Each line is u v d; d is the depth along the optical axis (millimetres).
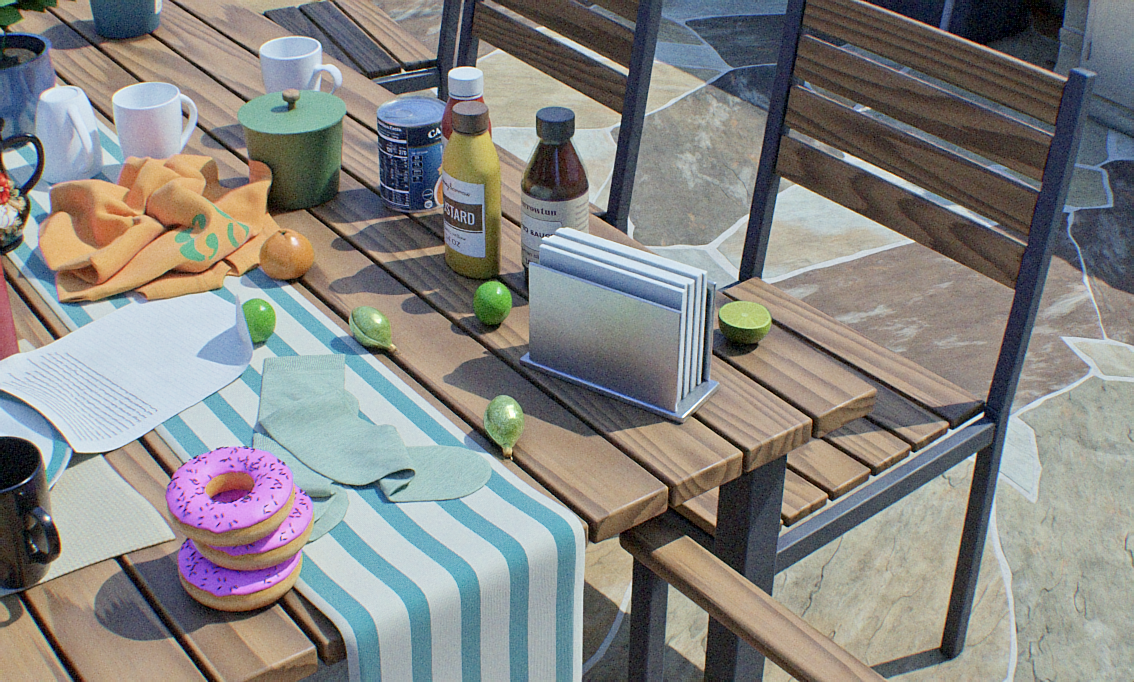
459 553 1331
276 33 2409
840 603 2421
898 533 2570
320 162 1871
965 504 2639
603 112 4021
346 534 1363
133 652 1228
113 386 1555
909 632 2363
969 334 3114
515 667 1393
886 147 2152
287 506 1246
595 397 1556
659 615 1546
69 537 1345
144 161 1842
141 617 1265
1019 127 1981
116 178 1963
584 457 1470
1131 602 2416
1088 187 3708
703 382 1567
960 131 2053
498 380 1580
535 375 1589
